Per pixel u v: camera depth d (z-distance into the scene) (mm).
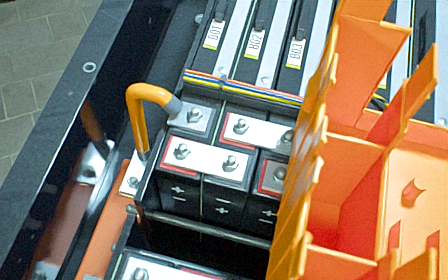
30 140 319
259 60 370
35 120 1293
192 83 338
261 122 336
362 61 262
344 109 306
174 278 276
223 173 313
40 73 1377
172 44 603
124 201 407
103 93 341
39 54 1413
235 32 383
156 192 356
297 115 340
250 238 360
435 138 308
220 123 339
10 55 1405
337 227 285
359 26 240
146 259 285
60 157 293
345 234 260
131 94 326
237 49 375
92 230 472
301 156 235
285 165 319
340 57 264
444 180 306
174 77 576
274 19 393
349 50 257
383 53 252
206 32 383
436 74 181
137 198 310
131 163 420
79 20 1491
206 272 283
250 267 461
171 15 618
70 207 331
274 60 370
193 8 638
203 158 318
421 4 413
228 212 356
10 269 262
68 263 454
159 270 278
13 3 1514
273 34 384
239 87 333
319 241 280
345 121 318
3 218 290
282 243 223
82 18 1496
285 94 331
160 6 434
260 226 366
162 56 592
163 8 446
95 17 379
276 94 330
